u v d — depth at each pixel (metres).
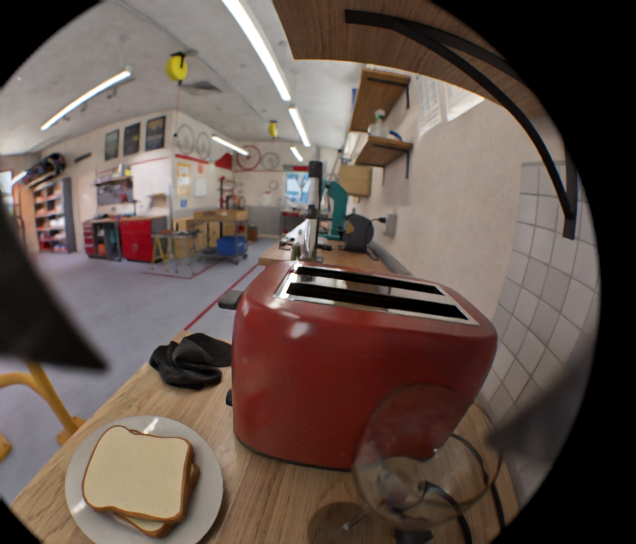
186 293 2.965
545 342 0.156
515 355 0.218
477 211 0.356
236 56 1.707
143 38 1.130
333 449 0.191
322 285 0.212
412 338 0.141
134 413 0.268
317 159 0.701
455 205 0.454
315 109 3.124
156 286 3.147
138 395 0.300
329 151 5.726
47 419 0.944
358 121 1.271
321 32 0.154
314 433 0.188
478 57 0.088
